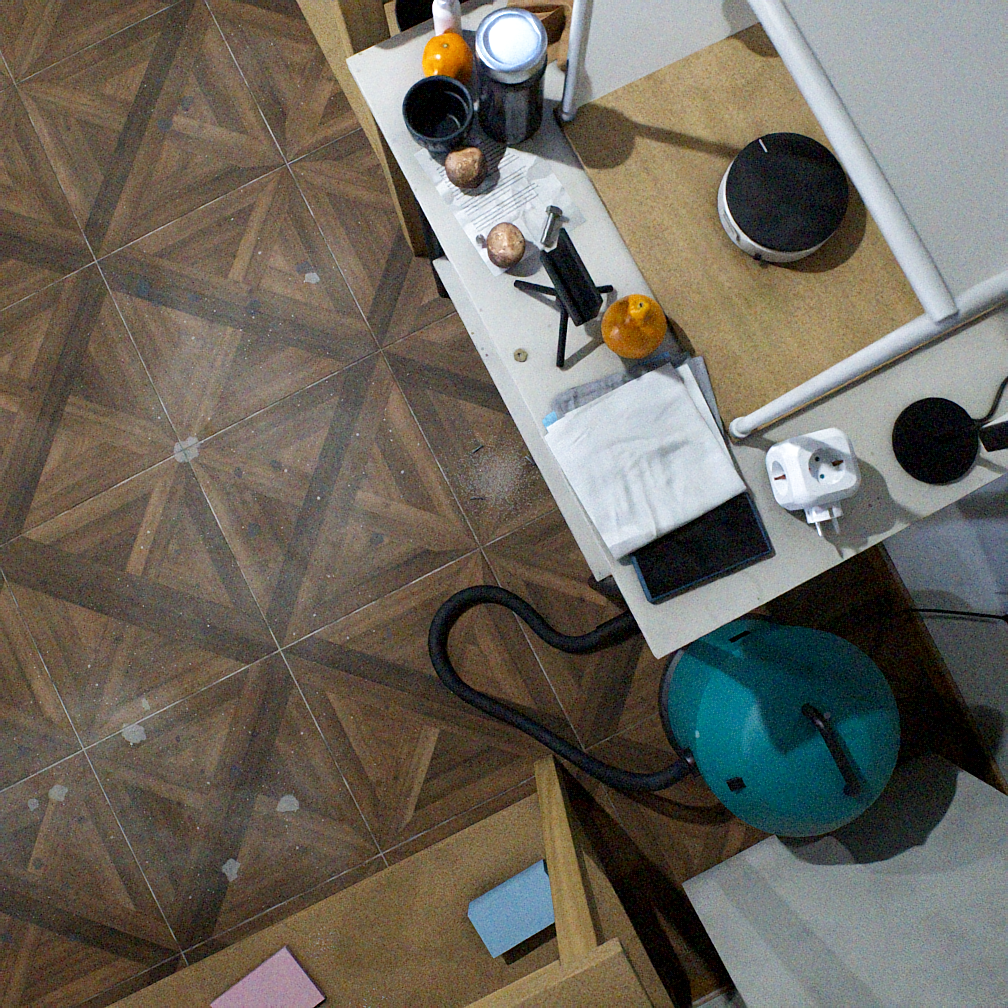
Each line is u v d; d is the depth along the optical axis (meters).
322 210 1.620
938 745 1.544
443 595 1.566
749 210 0.810
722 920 1.367
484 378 1.595
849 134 0.432
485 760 1.544
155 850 1.534
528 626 1.562
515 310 0.850
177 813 1.538
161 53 1.644
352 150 1.628
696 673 1.325
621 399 0.830
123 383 1.596
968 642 1.363
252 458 1.586
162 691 1.555
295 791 1.541
